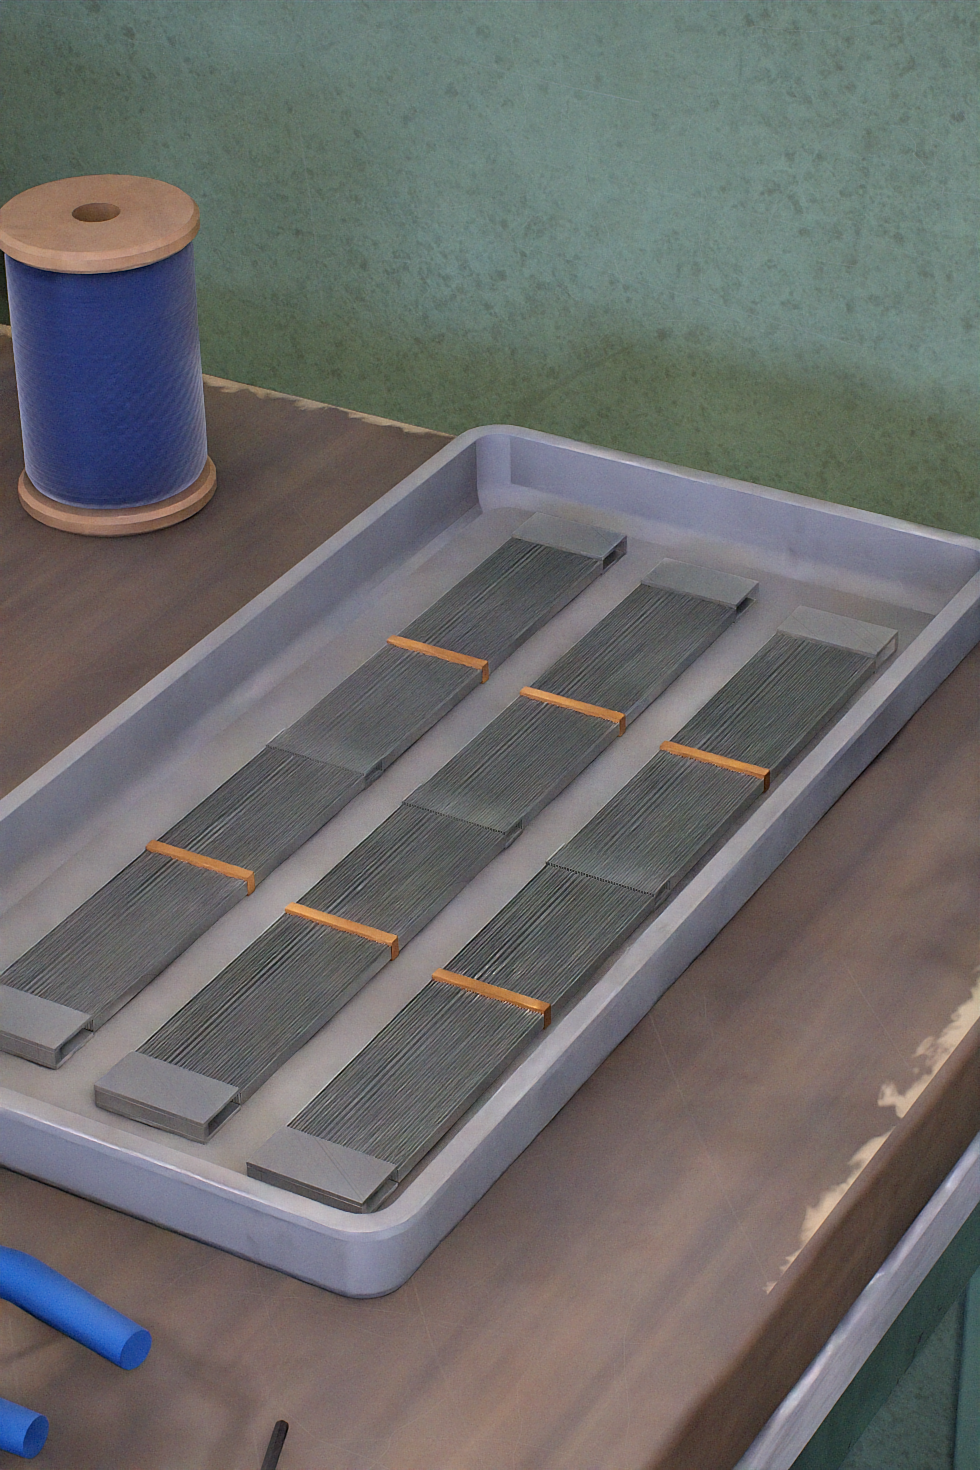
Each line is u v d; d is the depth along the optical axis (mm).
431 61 1371
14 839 1055
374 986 1014
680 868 1053
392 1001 1008
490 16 1348
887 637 1163
